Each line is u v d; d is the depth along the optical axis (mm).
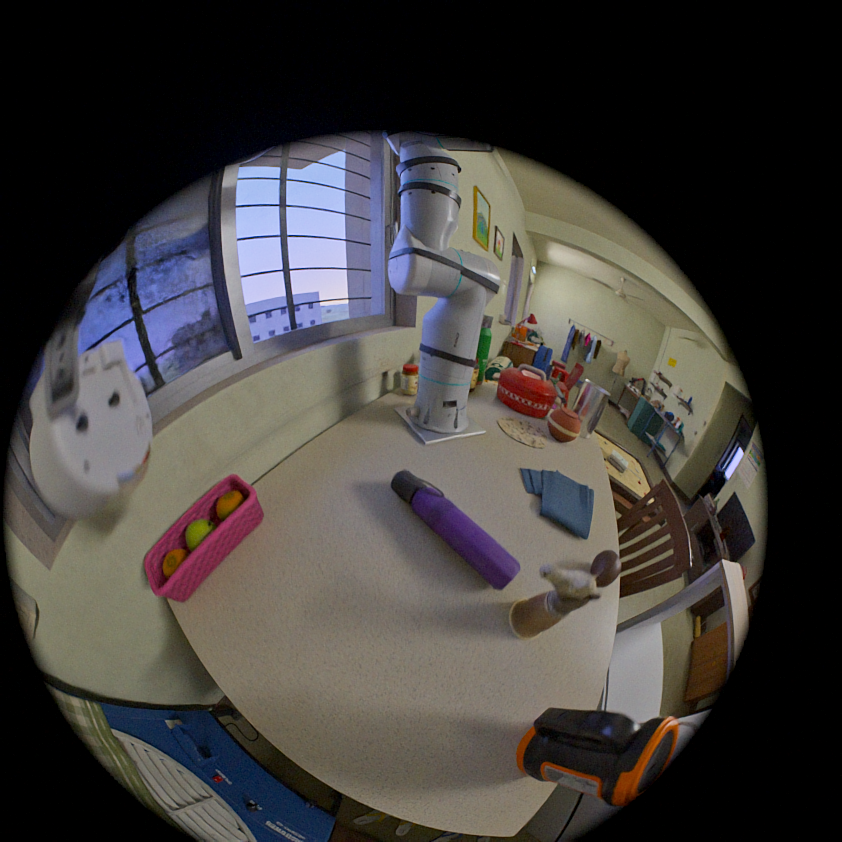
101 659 133
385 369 635
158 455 235
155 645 293
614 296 1510
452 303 304
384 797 116
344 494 402
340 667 231
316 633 256
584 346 3002
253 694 195
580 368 1732
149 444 96
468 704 197
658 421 1914
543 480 415
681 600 241
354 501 392
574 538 337
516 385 571
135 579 241
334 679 221
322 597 287
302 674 222
